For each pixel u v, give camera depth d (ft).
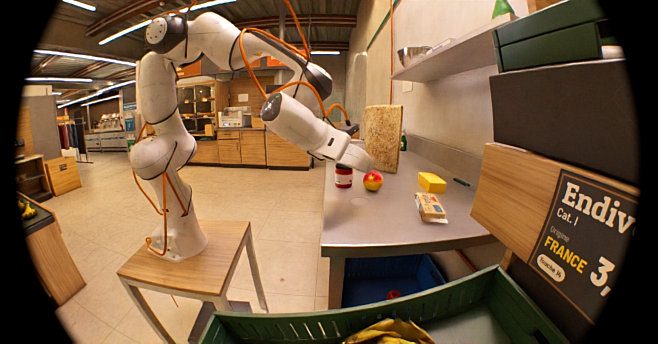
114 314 2.091
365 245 1.273
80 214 4.812
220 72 11.364
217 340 0.914
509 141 0.654
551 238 0.375
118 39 11.067
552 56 0.389
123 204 6.429
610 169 0.232
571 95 0.329
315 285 4.036
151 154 1.250
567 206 0.336
